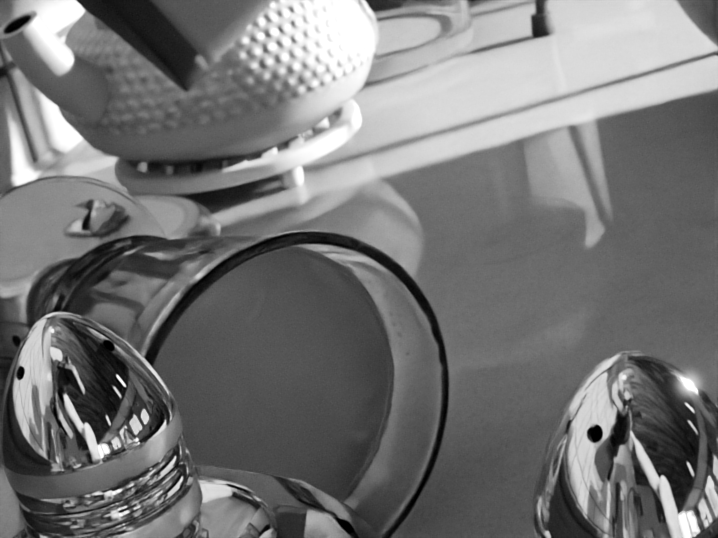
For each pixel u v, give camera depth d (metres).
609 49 0.710
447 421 0.390
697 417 0.101
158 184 0.614
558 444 0.104
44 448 0.133
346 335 0.341
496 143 0.609
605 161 0.558
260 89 0.575
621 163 0.552
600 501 0.100
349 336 0.342
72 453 0.132
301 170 0.615
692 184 0.515
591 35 0.743
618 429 0.100
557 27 0.775
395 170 0.605
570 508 0.102
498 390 0.401
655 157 0.550
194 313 0.317
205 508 0.148
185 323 0.316
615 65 0.681
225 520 0.146
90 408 0.133
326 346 0.338
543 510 0.105
